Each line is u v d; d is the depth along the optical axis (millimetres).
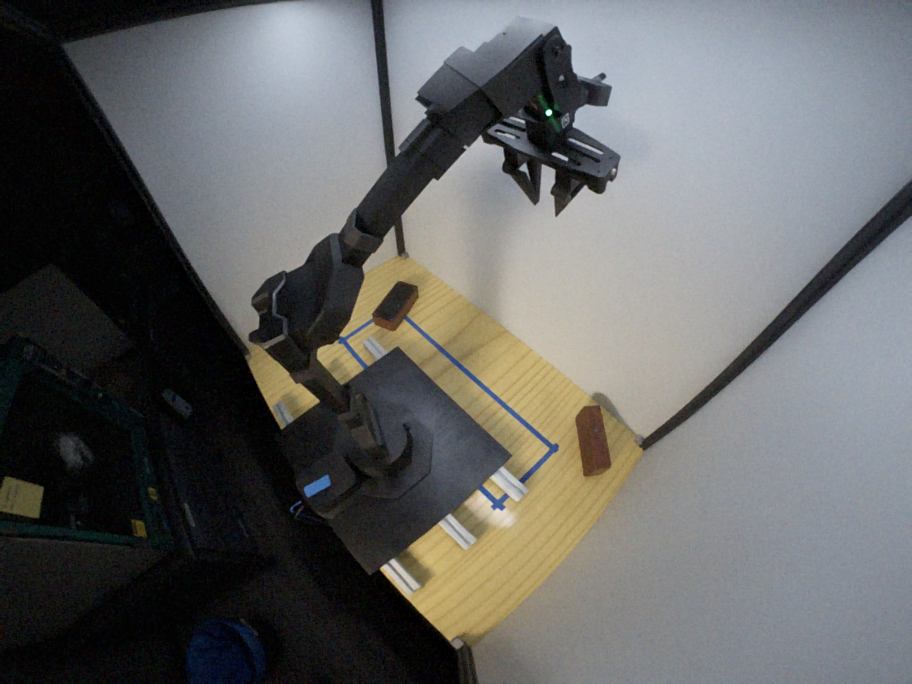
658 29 216
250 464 1298
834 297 198
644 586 220
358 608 941
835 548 84
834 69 129
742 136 224
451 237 824
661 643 139
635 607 202
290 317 265
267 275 757
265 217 653
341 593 975
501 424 711
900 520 64
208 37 313
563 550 529
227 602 877
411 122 652
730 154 247
